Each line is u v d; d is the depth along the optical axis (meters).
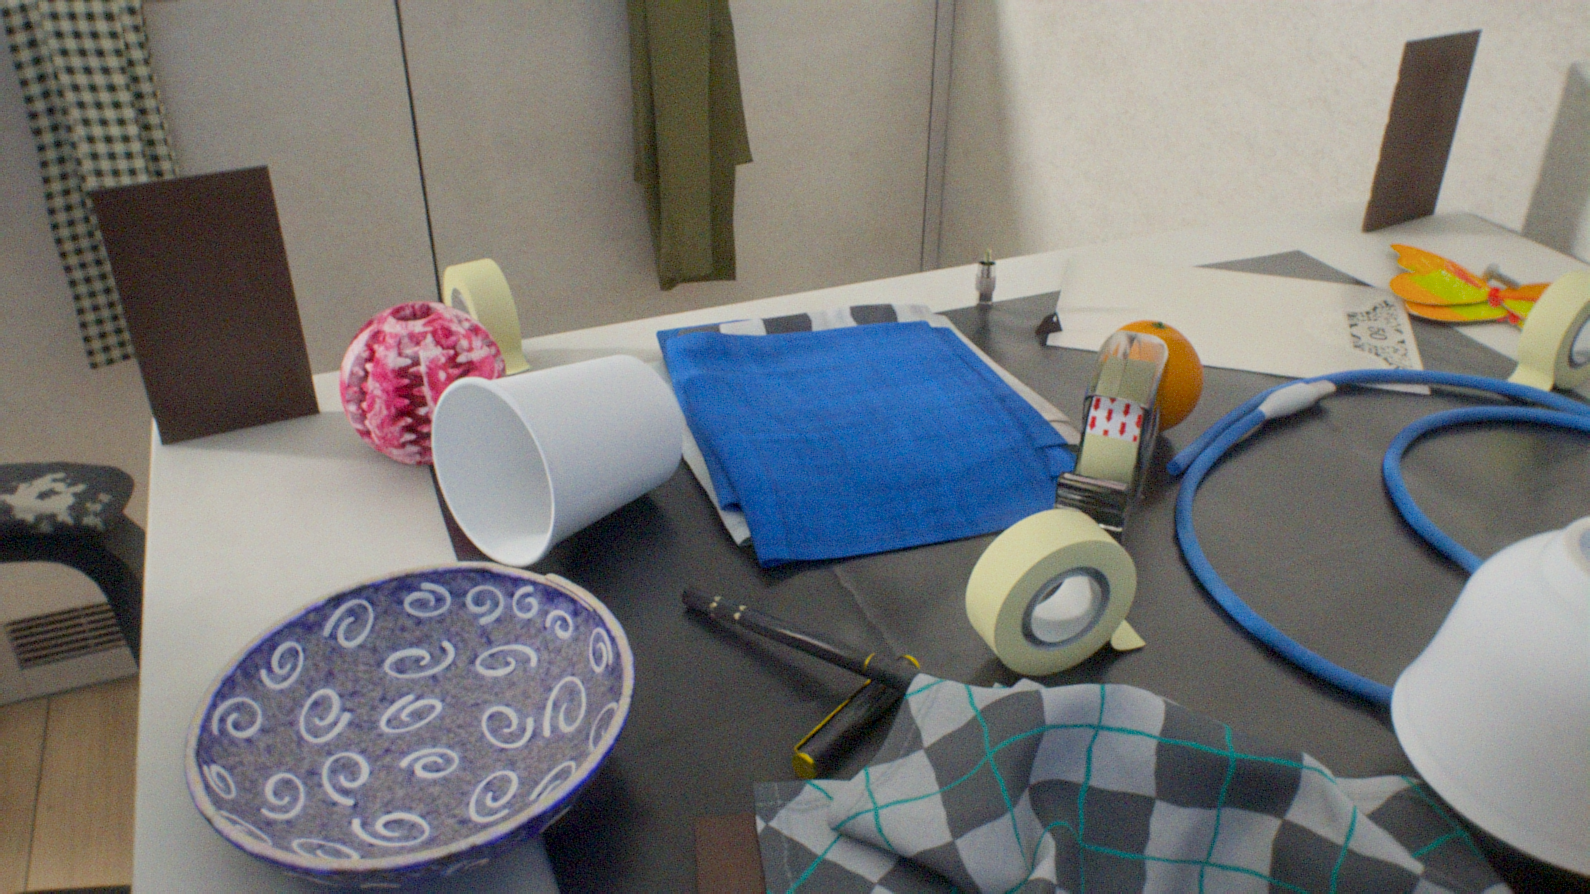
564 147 1.358
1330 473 0.544
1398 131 0.764
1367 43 0.919
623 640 0.393
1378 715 0.416
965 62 1.460
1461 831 0.360
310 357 1.362
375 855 0.357
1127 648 0.442
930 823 0.341
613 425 0.477
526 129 1.333
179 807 0.381
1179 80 1.121
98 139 1.118
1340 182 0.971
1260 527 0.510
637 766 0.395
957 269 0.740
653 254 1.460
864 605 0.467
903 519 0.507
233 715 0.382
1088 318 0.676
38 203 1.185
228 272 0.543
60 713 1.467
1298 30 0.979
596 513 0.481
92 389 1.288
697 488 0.533
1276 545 0.499
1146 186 1.195
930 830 0.339
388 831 0.368
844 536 0.497
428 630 0.428
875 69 1.455
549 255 1.412
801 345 0.608
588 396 0.476
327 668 0.413
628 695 0.372
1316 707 0.418
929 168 1.549
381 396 0.507
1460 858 0.352
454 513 0.496
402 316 0.530
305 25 1.201
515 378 0.473
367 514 0.519
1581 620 0.325
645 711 0.417
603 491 0.475
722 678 0.431
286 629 0.407
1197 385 0.548
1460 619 0.357
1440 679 0.361
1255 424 0.569
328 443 0.568
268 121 1.230
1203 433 0.563
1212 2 1.062
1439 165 0.801
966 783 0.347
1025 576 0.404
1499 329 0.673
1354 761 0.397
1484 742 0.342
